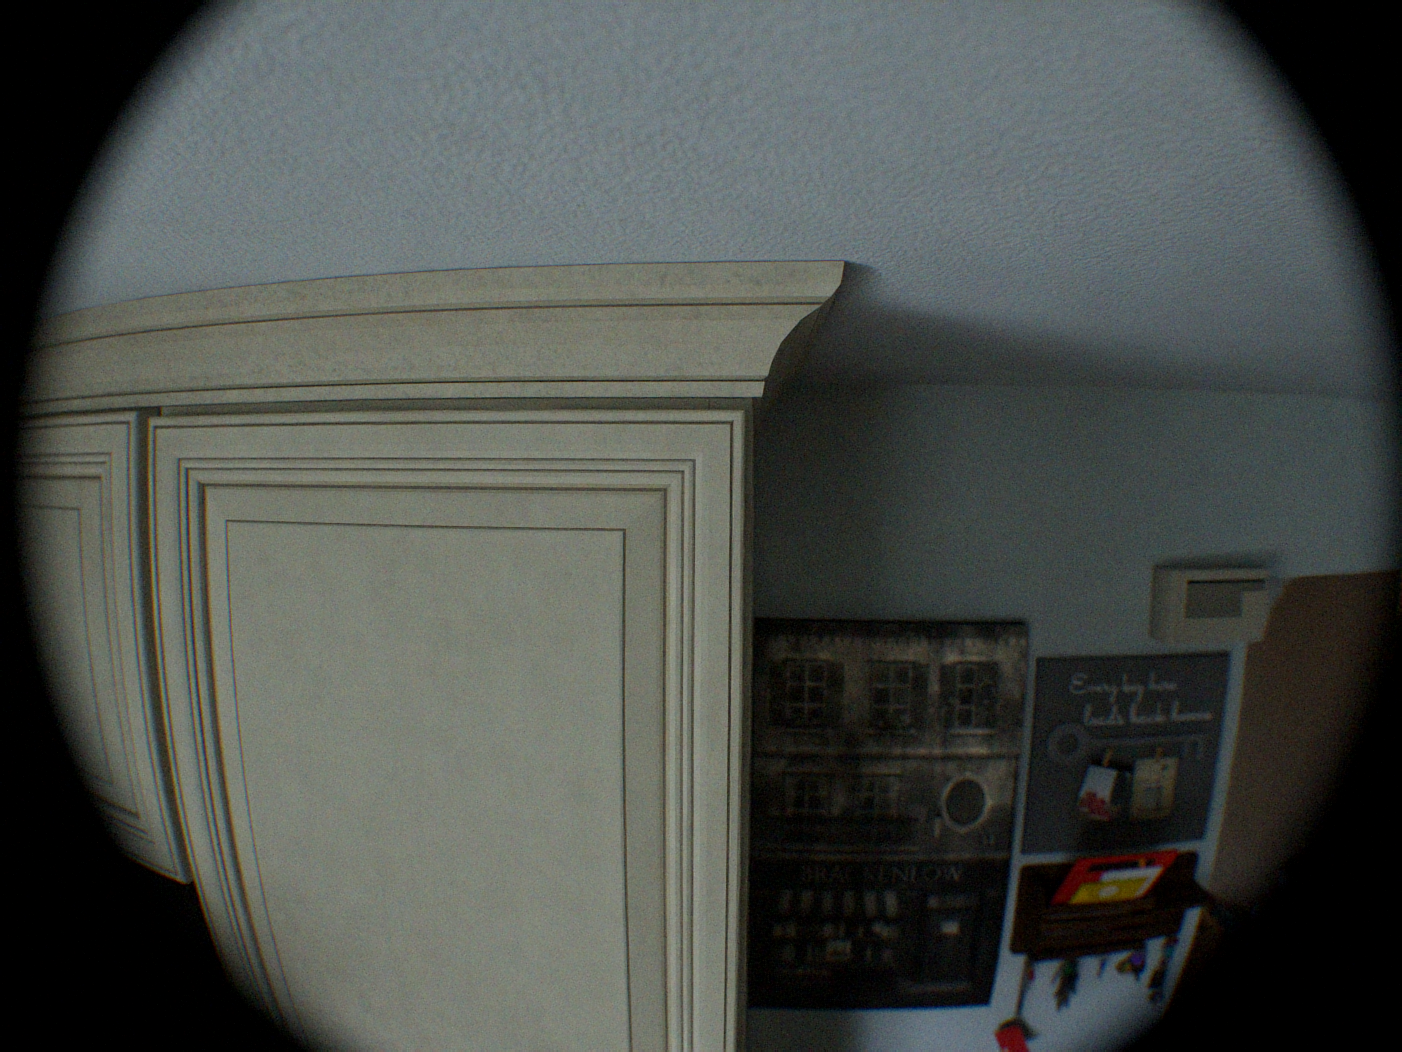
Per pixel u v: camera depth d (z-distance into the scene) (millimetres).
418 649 527
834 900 1087
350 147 276
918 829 1074
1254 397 1051
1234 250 379
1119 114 240
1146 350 730
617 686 515
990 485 1090
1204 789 1054
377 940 537
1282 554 1051
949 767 1068
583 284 464
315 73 215
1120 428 1071
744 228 392
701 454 504
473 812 526
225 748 550
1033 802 1078
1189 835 1057
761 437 1117
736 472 502
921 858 1075
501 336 507
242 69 204
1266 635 2392
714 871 509
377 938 537
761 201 351
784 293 458
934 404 1095
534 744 521
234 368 537
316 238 390
